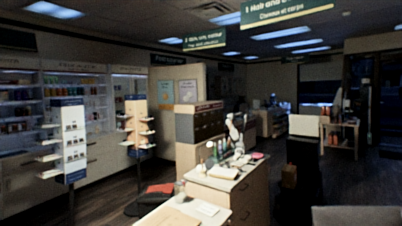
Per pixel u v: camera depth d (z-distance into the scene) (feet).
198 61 23.427
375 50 20.158
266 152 18.078
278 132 22.837
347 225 5.928
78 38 13.696
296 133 11.554
